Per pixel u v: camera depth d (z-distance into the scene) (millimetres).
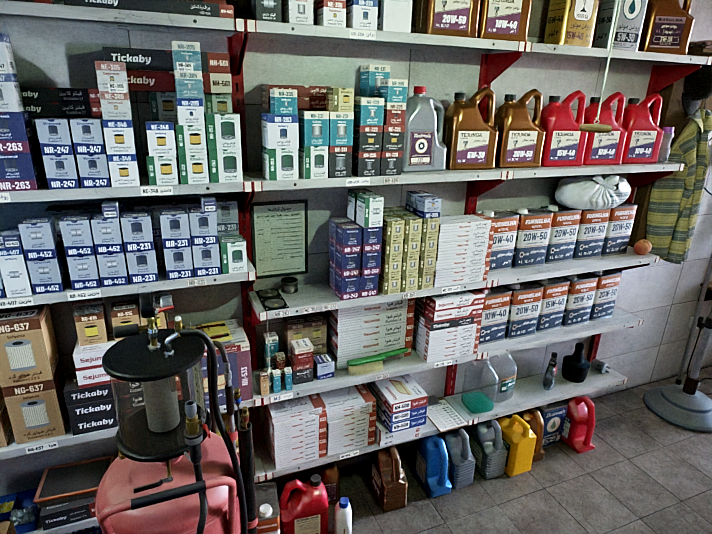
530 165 2014
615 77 2260
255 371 2008
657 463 2522
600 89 2250
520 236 2175
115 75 1318
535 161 2016
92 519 1738
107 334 1617
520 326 2327
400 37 1576
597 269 2315
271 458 2049
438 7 1649
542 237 2217
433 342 2078
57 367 1612
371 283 1860
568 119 2011
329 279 1952
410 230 1843
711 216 2886
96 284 1480
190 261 1566
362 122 1622
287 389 1885
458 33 1701
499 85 2039
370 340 2050
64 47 1435
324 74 1749
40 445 1574
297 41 1677
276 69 1682
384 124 1675
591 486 2360
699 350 2814
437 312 2033
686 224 2503
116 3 1268
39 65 1427
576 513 2205
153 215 1603
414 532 2085
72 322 1704
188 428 1171
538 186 2302
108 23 1433
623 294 2816
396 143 1696
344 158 1649
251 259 1851
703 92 2244
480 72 1976
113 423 1651
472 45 1682
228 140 1477
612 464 2506
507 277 2118
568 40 1900
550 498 2282
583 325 2499
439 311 2034
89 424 1619
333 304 1816
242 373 1776
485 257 2030
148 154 1443
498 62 1890
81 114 1414
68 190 1362
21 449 1555
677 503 2275
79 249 1424
